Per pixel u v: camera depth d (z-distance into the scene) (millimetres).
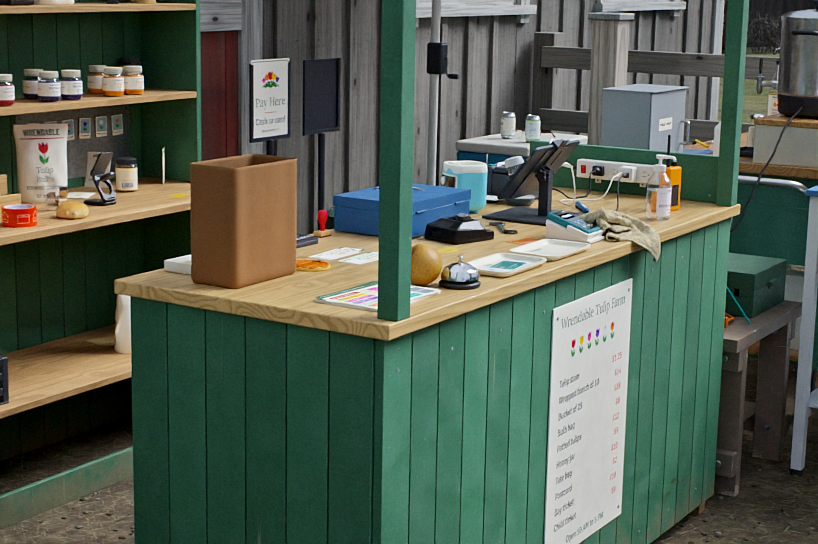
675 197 4013
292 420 2839
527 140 6803
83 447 4802
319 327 2755
